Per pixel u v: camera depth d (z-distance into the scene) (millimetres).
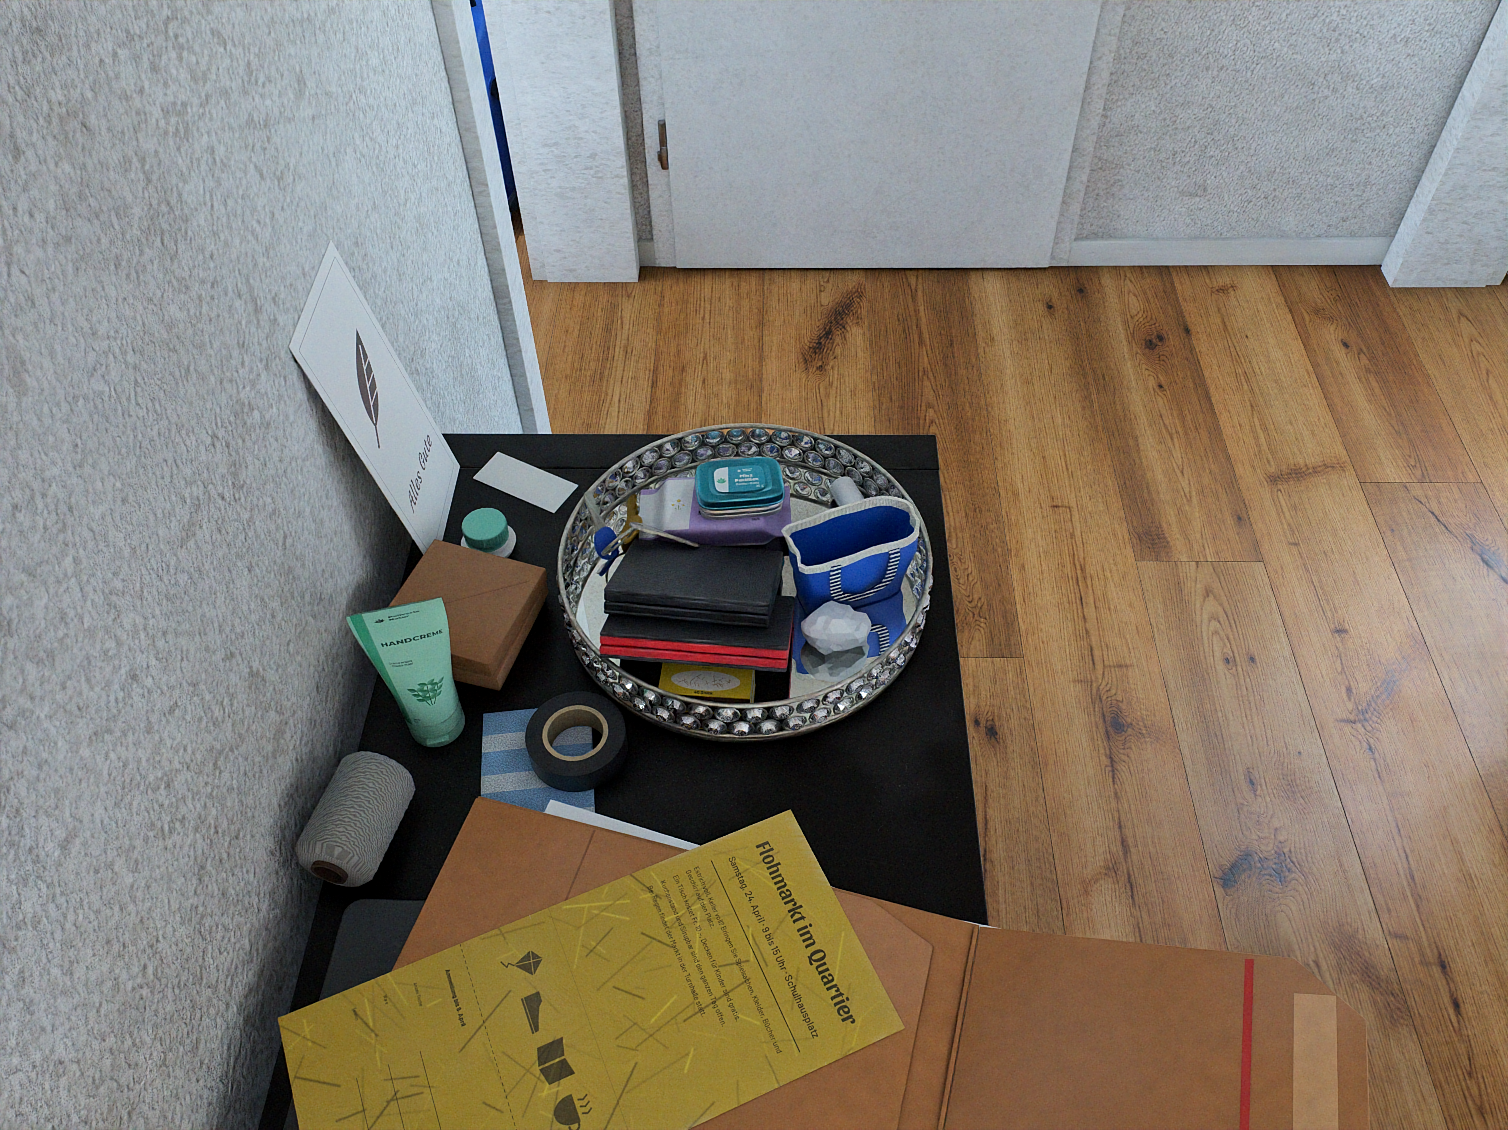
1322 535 1919
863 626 811
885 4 1976
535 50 2011
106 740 541
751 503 860
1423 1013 1446
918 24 2000
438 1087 635
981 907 721
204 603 631
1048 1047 622
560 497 935
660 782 778
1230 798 1629
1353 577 1864
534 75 2043
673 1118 623
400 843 753
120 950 554
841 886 731
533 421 1389
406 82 964
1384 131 2156
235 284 665
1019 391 2140
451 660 804
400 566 953
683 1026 653
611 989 666
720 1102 628
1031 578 1872
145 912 575
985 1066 630
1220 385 2141
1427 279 2291
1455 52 2048
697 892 701
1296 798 1627
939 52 2034
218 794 648
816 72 2064
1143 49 2053
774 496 859
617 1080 636
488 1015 658
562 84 2054
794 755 789
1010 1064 625
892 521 844
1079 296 2304
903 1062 640
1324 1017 573
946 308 2288
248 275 681
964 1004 658
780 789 773
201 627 628
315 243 778
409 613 722
